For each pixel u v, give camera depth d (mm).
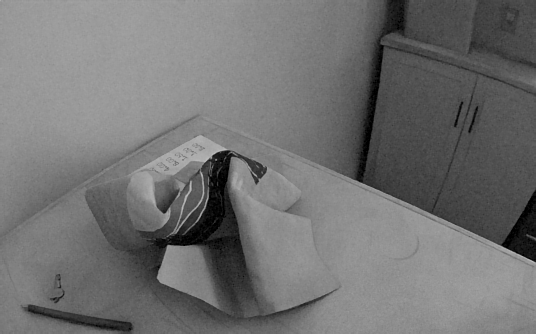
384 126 1386
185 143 543
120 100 488
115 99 480
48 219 400
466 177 1230
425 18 1098
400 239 367
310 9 803
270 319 294
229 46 636
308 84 945
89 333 271
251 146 531
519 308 270
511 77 905
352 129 1381
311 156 1148
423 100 1200
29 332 260
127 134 526
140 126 542
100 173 483
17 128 359
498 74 935
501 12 1084
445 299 296
